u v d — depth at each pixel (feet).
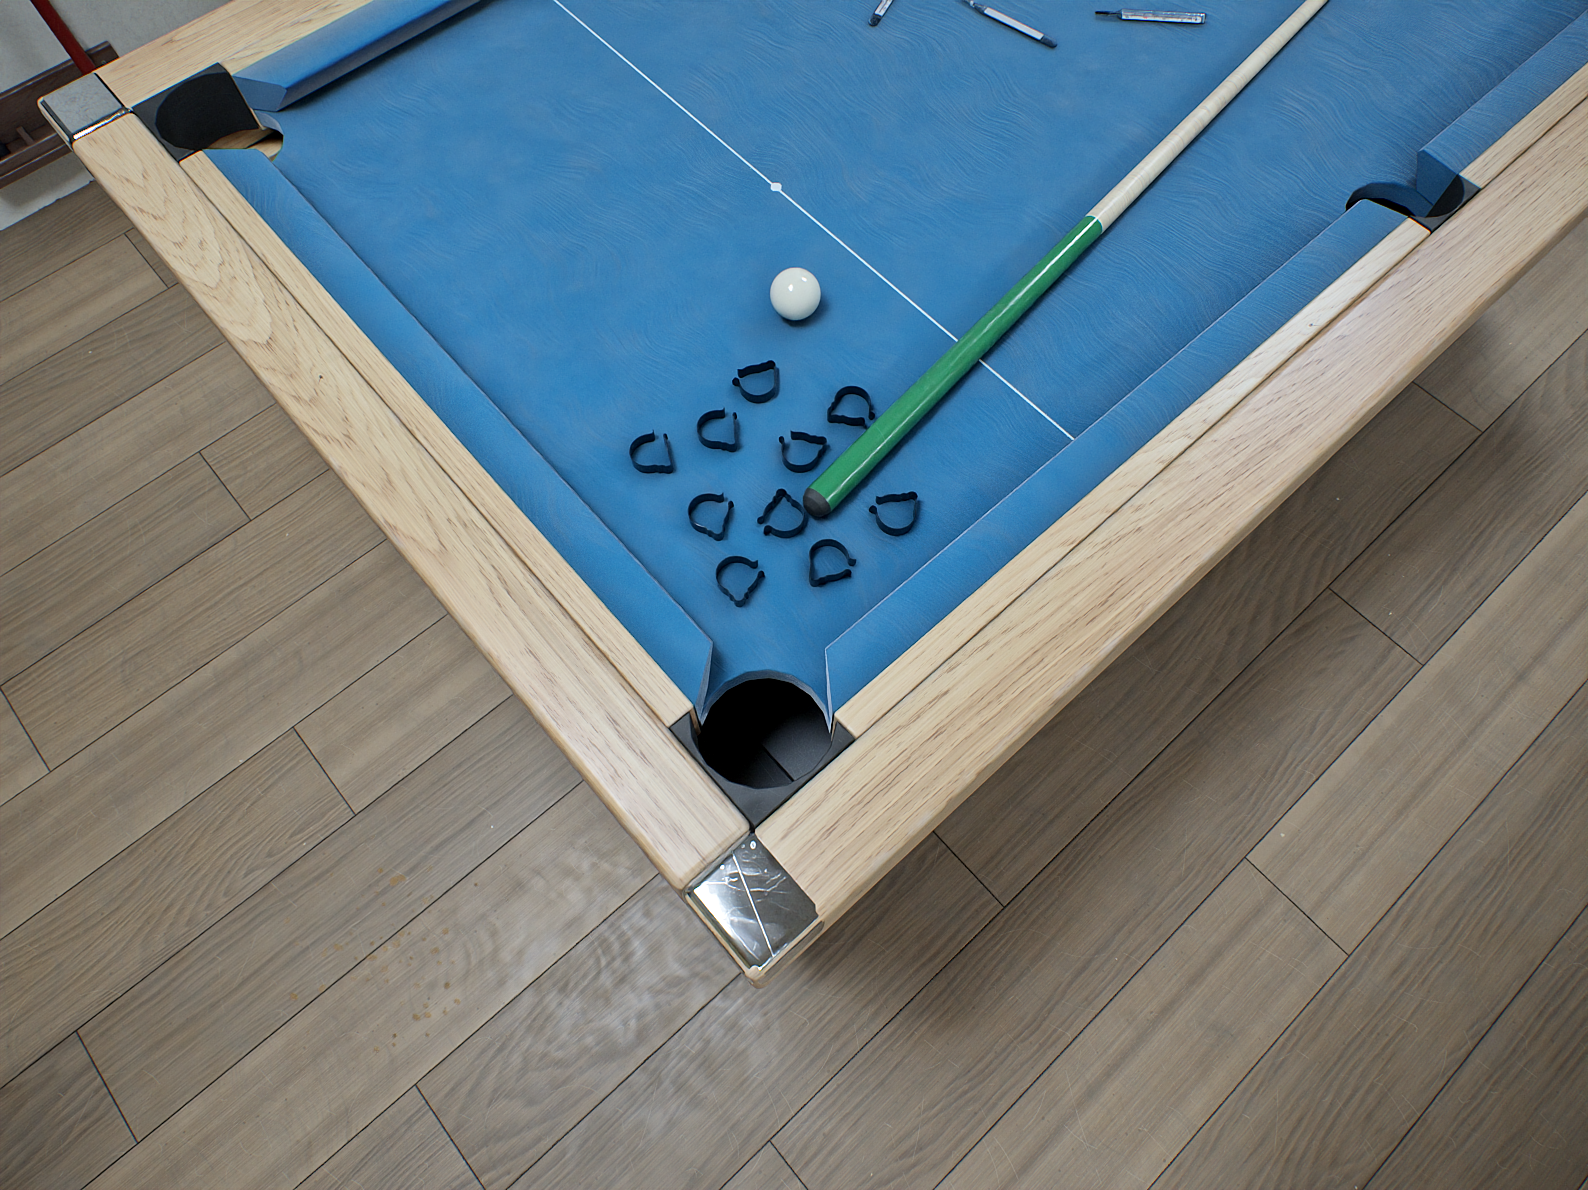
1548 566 5.685
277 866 5.060
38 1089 4.659
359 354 3.015
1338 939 4.887
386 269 3.322
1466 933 4.894
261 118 3.653
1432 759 5.242
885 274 3.300
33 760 5.289
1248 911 4.942
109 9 6.354
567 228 3.388
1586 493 5.873
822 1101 4.618
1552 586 5.635
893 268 3.310
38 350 6.361
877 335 3.201
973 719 2.545
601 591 2.700
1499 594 5.617
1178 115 3.582
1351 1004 4.769
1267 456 2.851
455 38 3.767
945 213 3.404
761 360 3.164
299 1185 4.497
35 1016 4.786
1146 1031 4.727
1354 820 5.117
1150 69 3.676
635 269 3.315
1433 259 3.134
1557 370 6.223
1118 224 3.380
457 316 3.242
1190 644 5.509
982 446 3.032
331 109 3.621
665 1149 4.543
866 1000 4.790
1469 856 5.042
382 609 5.625
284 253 3.174
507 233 3.381
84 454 6.048
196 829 5.138
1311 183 3.448
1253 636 5.525
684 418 3.079
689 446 3.038
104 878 5.042
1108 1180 4.483
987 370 3.143
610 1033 4.739
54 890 5.020
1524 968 4.828
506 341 3.201
